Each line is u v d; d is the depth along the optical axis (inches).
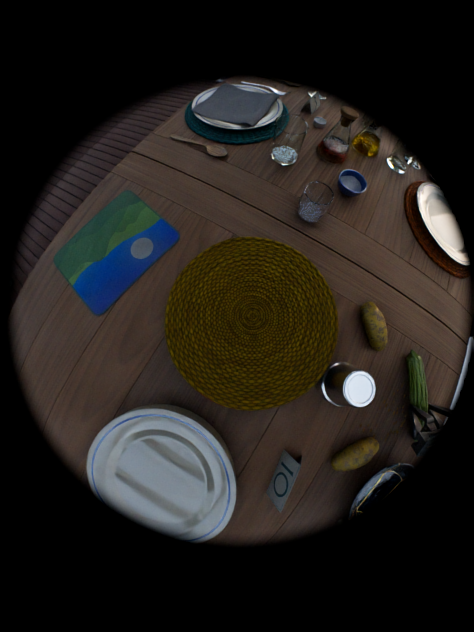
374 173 19.93
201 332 14.09
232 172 19.26
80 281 16.57
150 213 18.04
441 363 15.88
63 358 15.26
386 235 18.29
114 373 15.18
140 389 15.01
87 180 53.73
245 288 14.79
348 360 15.82
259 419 14.80
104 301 16.27
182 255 17.30
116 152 56.13
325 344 14.15
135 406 14.74
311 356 13.86
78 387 14.85
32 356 15.16
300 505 13.47
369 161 20.31
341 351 15.95
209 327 14.11
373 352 15.99
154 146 19.93
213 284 14.76
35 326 15.71
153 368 15.36
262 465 14.11
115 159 55.44
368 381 12.08
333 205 18.76
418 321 16.62
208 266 15.08
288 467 13.13
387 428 14.74
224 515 11.56
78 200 52.19
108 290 16.47
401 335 16.33
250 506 13.43
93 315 16.06
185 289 14.62
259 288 14.87
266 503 13.49
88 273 16.74
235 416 14.80
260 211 18.37
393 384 15.48
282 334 14.13
